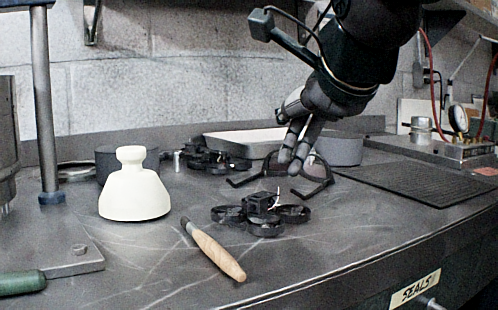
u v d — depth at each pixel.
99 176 0.692
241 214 0.523
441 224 0.426
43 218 0.511
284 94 1.107
